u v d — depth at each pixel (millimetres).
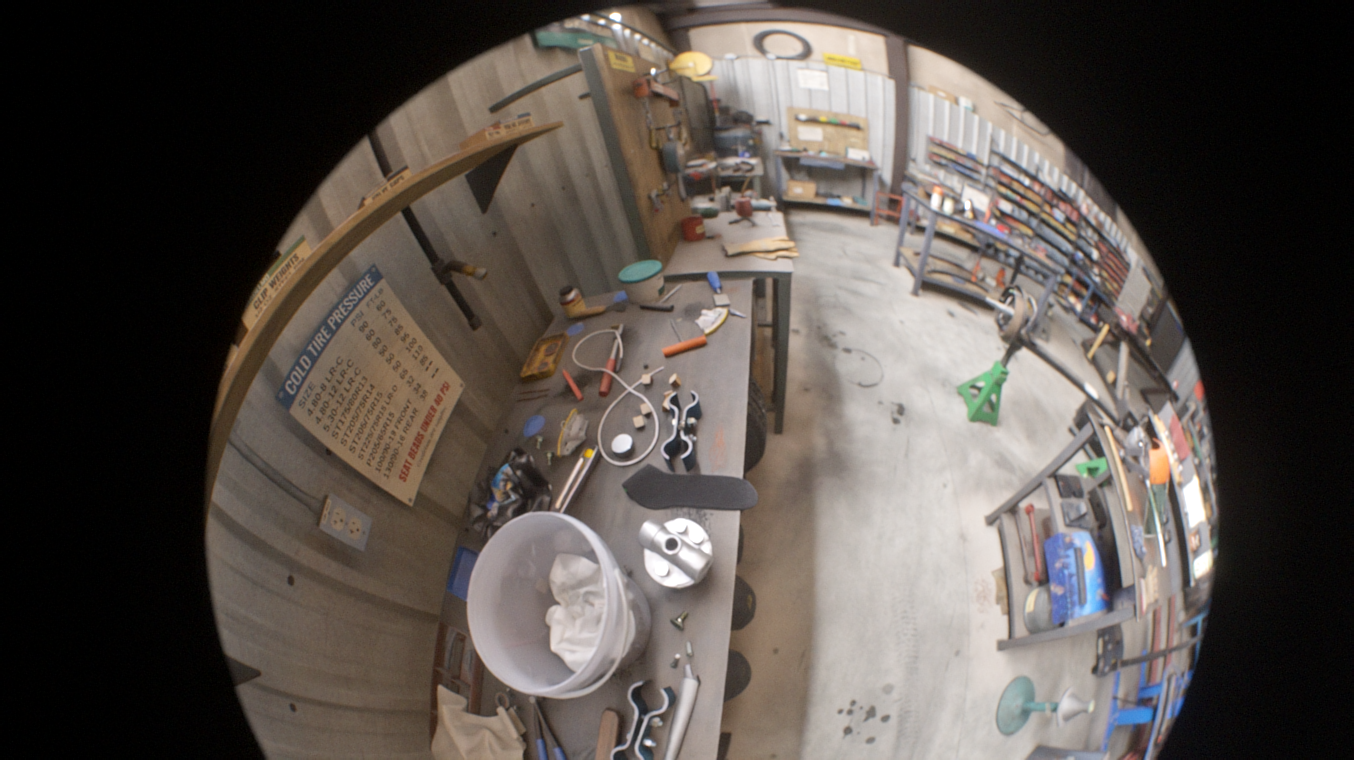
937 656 1103
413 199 186
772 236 923
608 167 896
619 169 505
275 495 148
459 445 631
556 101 366
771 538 1400
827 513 1410
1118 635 667
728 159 1976
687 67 793
